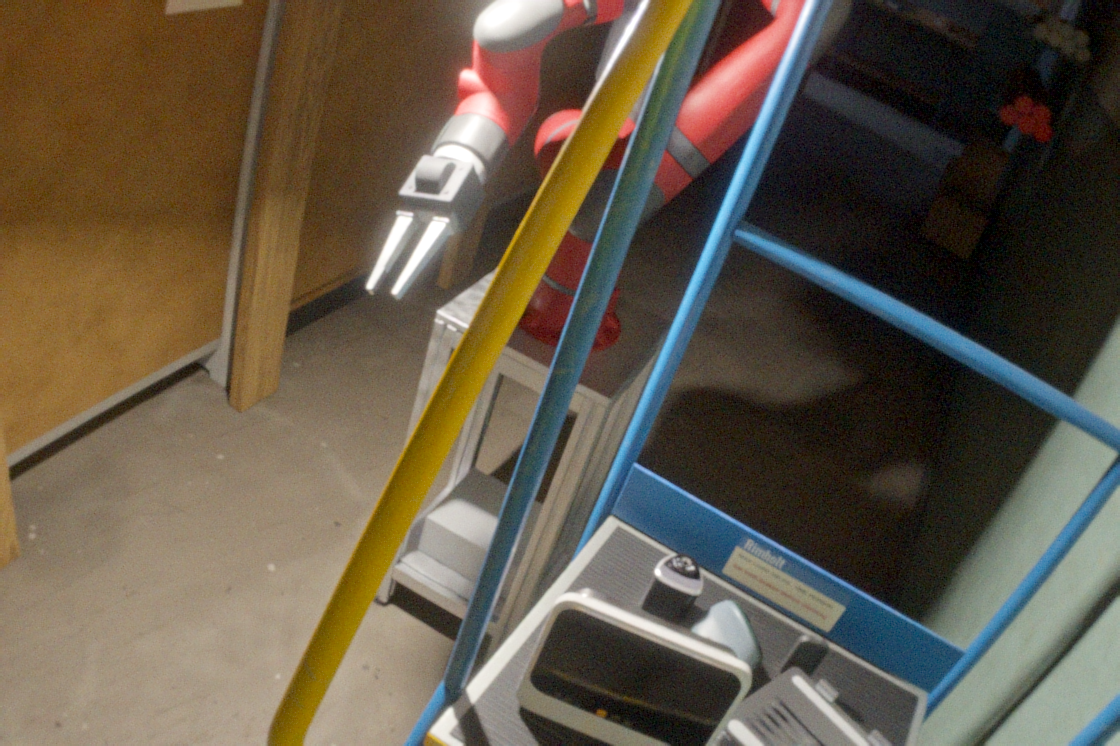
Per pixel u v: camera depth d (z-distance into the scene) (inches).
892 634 44.03
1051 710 38.29
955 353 37.32
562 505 63.36
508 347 59.45
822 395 127.11
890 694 43.77
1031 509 60.55
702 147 47.53
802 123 246.20
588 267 26.26
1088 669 36.77
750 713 38.61
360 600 21.13
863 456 117.59
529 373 59.74
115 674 62.57
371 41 86.10
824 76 313.15
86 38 55.18
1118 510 43.52
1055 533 52.43
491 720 36.53
